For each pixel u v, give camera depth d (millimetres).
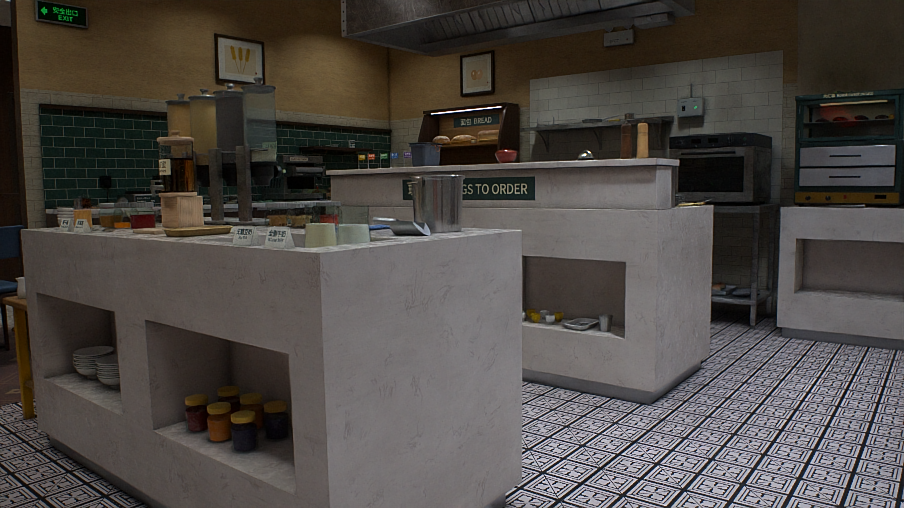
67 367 2561
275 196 5780
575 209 3150
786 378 3371
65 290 2272
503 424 1994
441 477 1766
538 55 6032
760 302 4607
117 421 2099
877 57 4381
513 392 2029
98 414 2190
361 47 6860
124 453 2090
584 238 3134
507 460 2023
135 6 4967
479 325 1868
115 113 4890
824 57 4587
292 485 1581
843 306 4022
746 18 4891
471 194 3561
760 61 4857
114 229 2383
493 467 1964
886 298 3953
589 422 2814
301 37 6242
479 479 1909
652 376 2980
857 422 2714
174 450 1874
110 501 2117
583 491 2172
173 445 1875
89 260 2122
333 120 6615
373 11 3905
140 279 1908
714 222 5184
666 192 3023
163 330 1961
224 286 1632
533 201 3325
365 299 1509
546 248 3268
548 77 5986
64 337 2548
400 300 1602
